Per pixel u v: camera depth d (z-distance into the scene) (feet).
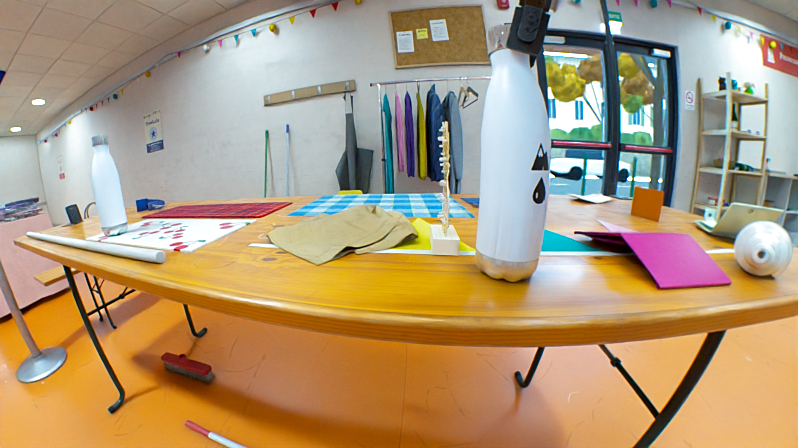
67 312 4.927
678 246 0.474
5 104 9.624
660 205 0.904
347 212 1.570
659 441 0.928
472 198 2.149
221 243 1.453
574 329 0.457
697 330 0.279
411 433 2.232
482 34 5.602
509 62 0.578
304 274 0.970
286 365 3.549
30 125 14.618
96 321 4.649
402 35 6.457
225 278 0.981
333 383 3.135
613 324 0.410
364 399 2.810
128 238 1.706
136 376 3.226
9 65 6.616
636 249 0.559
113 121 11.983
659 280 0.438
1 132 13.435
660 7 2.750
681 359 1.502
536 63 5.364
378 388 2.952
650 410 0.633
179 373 3.371
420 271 0.891
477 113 6.368
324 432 2.408
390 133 6.255
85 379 2.998
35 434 1.860
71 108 13.619
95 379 3.037
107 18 6.612
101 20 6.592
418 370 3.137
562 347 2.762
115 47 8.776
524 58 0.555
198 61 9.150
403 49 6.577
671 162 4.042
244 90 8.793
